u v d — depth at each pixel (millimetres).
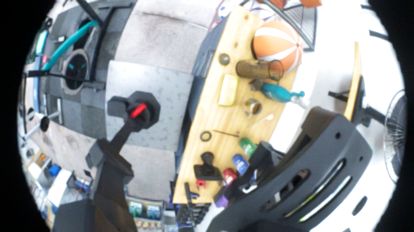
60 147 881
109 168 122
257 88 502
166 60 1126
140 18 830
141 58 1032
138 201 1665
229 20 380
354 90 148
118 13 688
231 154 648
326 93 392
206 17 1033
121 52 924
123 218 60
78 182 1057
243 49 445
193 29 1063
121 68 445
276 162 64
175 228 1562
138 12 787
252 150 522
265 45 326
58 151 865
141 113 488
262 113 600
